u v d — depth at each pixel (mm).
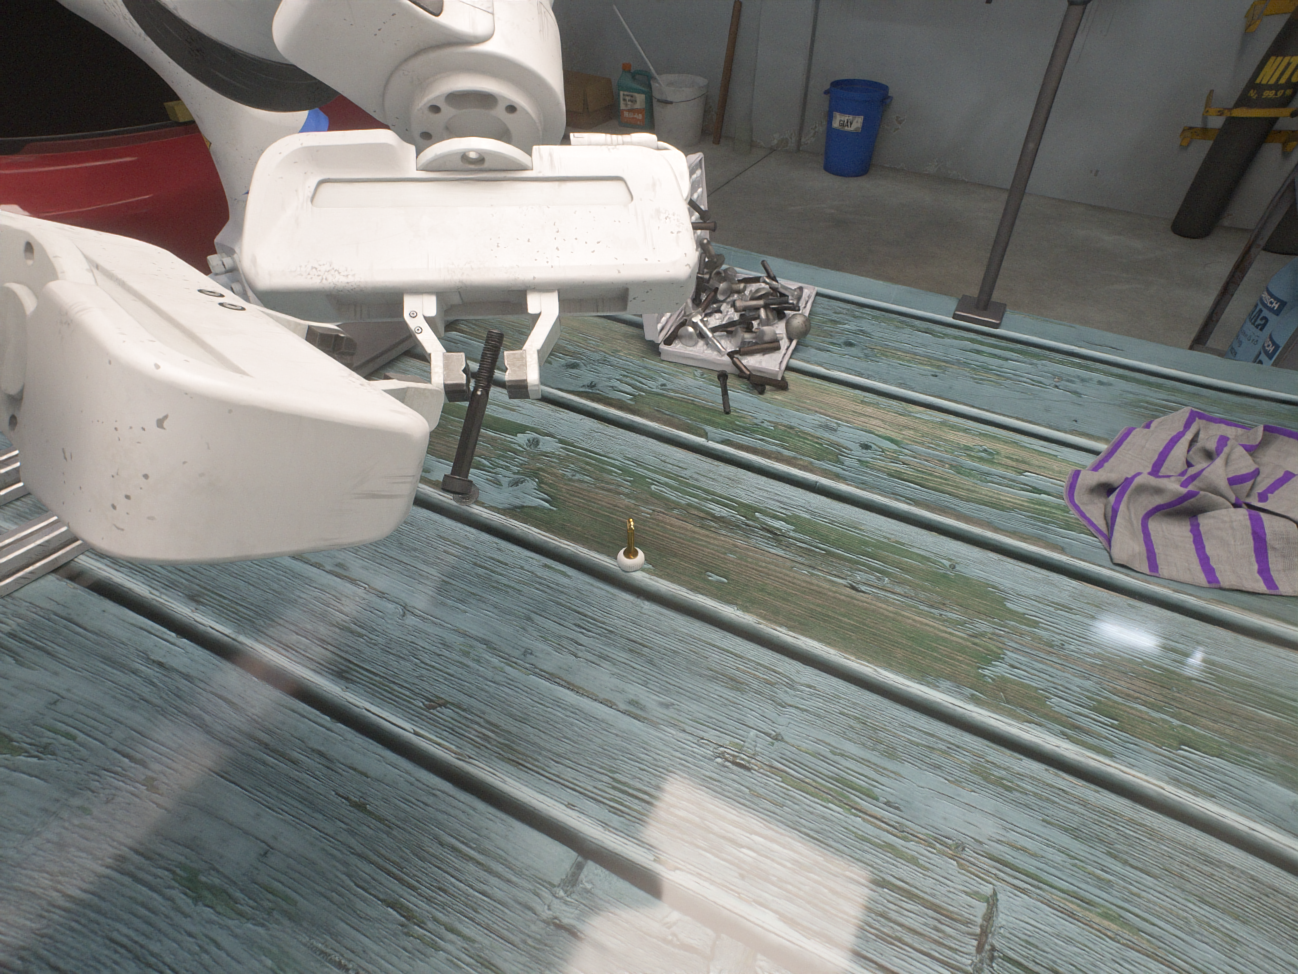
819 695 584
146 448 178
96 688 572
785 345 962
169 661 591
